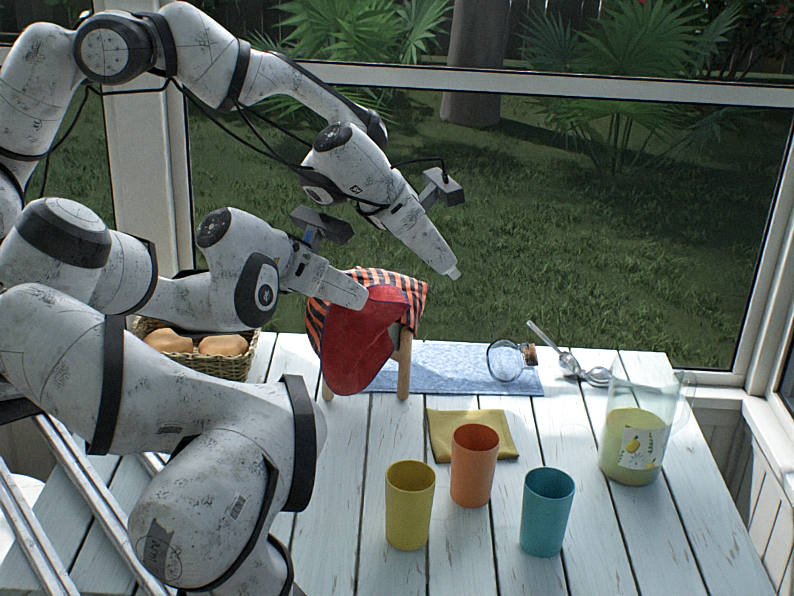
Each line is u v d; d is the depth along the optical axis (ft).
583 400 5.681
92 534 4.395
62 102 4.695
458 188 4.858
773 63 25.055
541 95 5.650
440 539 4.481
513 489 4.842
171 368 2.953
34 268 3.146
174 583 2.657
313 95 4.982
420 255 4.818
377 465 4.964
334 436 5.174
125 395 2.835
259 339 6.072
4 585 4.086
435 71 5.589
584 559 4.408
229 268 4.356
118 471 4.815
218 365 5.488
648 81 5.596
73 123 4.975
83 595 4.079
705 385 6.572
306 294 4.624
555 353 6.099
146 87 5.530
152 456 4.780
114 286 3.702
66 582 3.988
